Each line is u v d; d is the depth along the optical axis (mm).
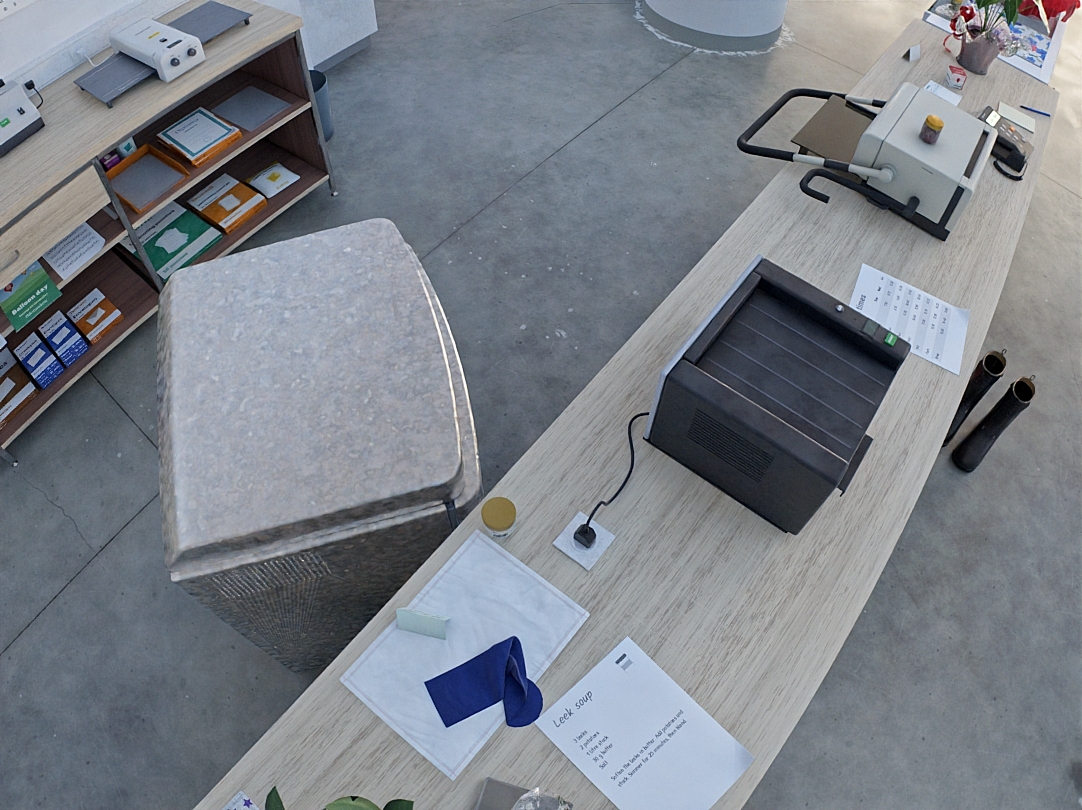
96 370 2592
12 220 1876
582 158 3265
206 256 2744
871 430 1369
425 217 3037
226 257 1585
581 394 1410
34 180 1901
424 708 1081
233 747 1861
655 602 1183
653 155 3289
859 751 1862
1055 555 2181
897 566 2186
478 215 3044
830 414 1163
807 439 1098
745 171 3245
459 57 3769
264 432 1330
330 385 1391
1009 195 1813
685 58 3804
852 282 1588
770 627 1156
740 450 1162
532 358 2631
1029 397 2220
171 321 1490
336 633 1753
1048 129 2047
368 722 1066
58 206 2001
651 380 1430
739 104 3560
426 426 1342
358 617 1698
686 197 3128
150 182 2429
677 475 1315
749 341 1244
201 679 1968
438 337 1457
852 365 1219
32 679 1913
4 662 1933
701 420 1181
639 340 1484
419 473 1289
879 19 4301
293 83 2676
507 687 1098
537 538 1246
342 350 1437
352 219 3033
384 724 1066
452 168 3219
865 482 1306
